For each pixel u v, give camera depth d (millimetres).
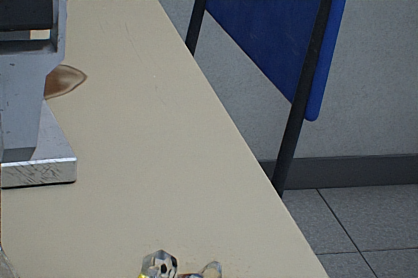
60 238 744
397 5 2444
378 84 2505
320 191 2550
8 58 548
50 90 958
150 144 883
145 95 968
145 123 917
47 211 774
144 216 780
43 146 818
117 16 1141
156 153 869
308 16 1387
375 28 2451
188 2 2318
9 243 733
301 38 1401
